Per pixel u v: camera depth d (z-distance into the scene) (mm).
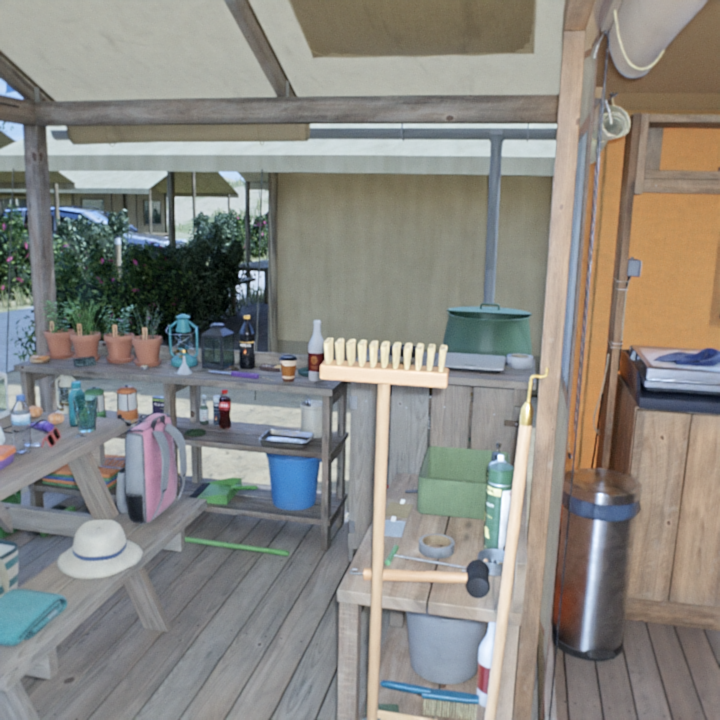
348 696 1738
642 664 2638
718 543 2761
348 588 1685
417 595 1660
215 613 2932
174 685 2470
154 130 3804
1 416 2902
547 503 2115
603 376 3423
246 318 3613
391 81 3496
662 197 3217
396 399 3145
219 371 3593
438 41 3033
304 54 3354
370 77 3480
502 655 1569
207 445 3507
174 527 2653
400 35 2997
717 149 3126
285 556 3417
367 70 3423
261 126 3676
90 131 3887
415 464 3183
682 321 3297
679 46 2792
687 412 2724
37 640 1939
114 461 3874
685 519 2771
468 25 2916
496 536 1827
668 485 2760
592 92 1922
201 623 2847
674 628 2898
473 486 2059
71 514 2825
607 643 2649
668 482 2758
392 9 2842
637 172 2940
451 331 3911
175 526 2662
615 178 3243
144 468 2589
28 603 2022
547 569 2424
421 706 2094
